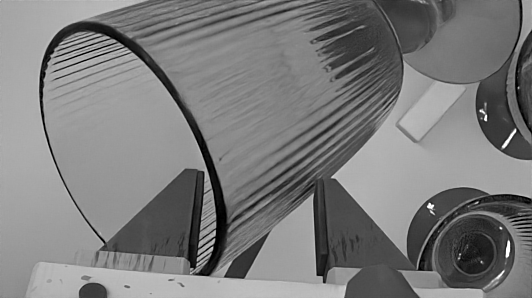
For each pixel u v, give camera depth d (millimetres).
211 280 172
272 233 536
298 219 535
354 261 200
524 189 519
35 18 557
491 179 521
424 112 482
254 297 169
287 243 535
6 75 559
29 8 558
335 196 223
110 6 551
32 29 558
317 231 216
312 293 171
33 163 556
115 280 169
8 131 558
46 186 554
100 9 552
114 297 165
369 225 213
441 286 193
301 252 534
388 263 201
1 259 558
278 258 536
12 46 559
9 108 558
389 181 529
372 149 530
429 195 526
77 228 551
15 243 557
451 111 525
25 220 556
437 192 525
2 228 558
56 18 556
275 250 536
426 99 482
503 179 520
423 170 526
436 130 526
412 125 483
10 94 559
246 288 171
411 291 70
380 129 530
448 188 524
